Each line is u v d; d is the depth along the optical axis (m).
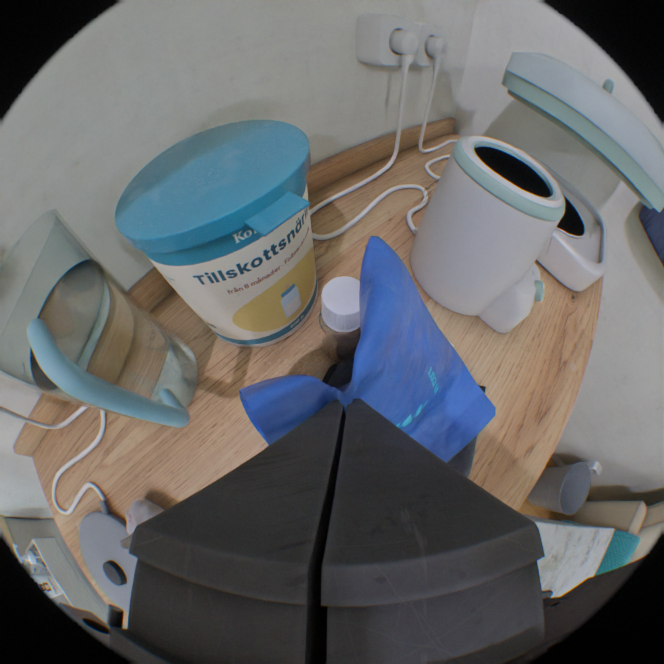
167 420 0.129
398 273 0.154
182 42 0.092
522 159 0.164
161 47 0.084
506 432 0.209
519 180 0.185
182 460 0.205
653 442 0.310
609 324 0.414
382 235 0.309
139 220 0.111
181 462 0.204
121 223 0.112
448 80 0.326
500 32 0.175
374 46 0.177
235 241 0.128
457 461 0.196
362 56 0.199
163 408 0.126
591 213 0.295
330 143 0.310
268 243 0.145
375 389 0.124
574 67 0.124
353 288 0.174
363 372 0.110
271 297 0.188
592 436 0.613
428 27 0.164
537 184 0.166
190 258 0.127
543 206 0.130
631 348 0.365
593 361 0.512
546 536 0.210
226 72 0.146
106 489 0.181
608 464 0.554
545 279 0.284
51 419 0.201
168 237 0.105
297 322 0.246
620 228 0.275
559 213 0.133
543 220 0.137
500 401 0.223
